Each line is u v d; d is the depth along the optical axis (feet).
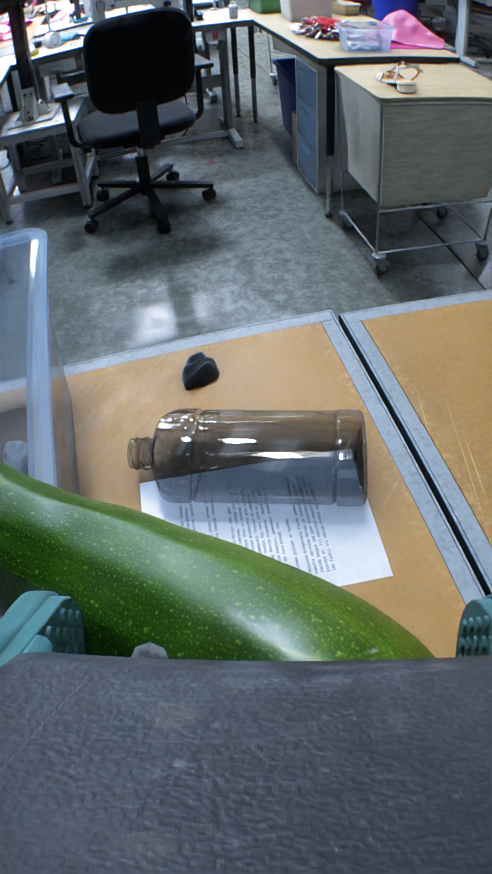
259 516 1.598
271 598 0.397
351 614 0.393
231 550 0.454
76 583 0.439
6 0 6.274
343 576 1.480
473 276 7.436
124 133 7.206
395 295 7.153
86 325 6.999
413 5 14.281
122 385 1.930
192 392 1.897
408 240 7.969
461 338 2.028
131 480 1.687
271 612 0.387
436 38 6.996
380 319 2.099
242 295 7.228
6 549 0.480
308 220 8.361
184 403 1.868
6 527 0.489
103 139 7.180
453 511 1.591
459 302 2.160
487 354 1.975
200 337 2.067
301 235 8.092
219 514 1.606
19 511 0.497
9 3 6.333
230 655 0.372
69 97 6.690
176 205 8.831
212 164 9.786
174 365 1.980
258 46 15.934
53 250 8.202
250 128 10.889
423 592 1.445
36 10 14.274
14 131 7.776
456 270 7.495
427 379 1.903
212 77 9.902
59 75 10.946
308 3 7.825
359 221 8.318
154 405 1.867
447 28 17.783
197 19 8.432
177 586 0.412
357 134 6.673
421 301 2.168
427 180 6.570
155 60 6.339
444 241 7.956
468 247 7.861
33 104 7.750
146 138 7.166
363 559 1.508
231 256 7.801
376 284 7.304
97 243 8.228
